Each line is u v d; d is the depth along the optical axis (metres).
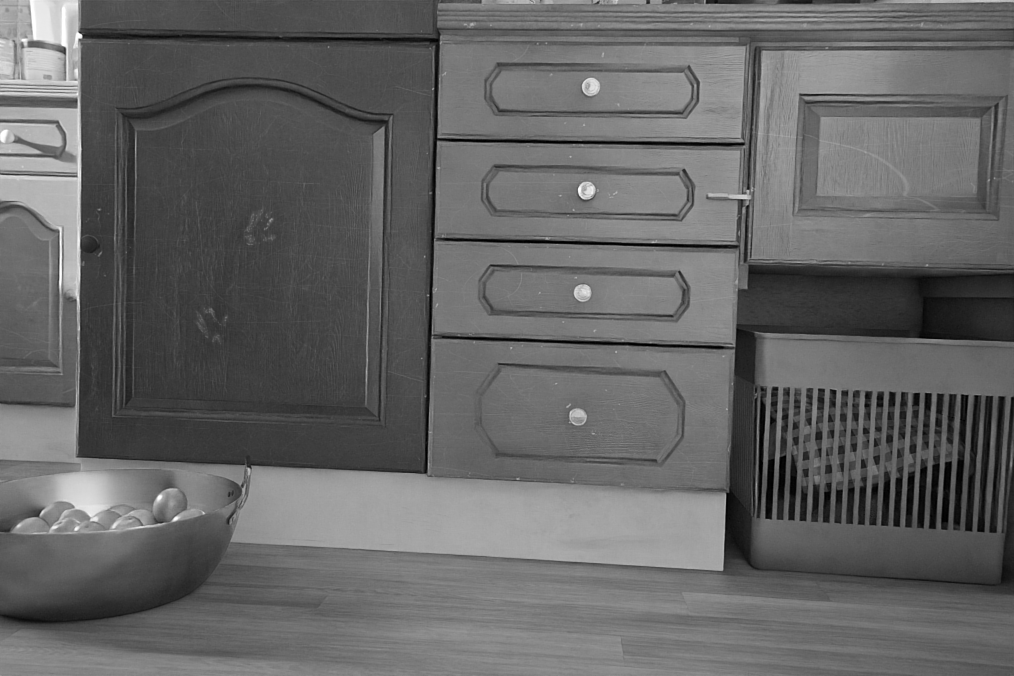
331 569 1.431
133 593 1.192
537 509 1.510
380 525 1.535
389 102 1.473
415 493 1.528
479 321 1.451
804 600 1.363
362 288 1.492
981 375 1.450
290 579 1.378
